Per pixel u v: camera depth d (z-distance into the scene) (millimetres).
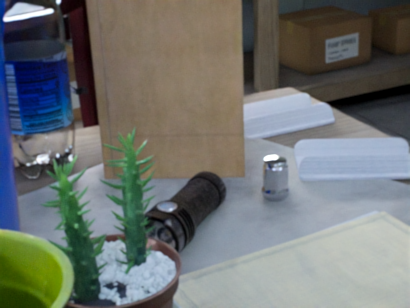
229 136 718
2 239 411
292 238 625
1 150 560
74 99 2770
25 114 717
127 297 448
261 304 537
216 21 678
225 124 713
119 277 466
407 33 3406
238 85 698
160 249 498
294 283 560
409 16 3405
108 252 497
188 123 714
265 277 569
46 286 398
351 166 723
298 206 676
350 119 864
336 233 624
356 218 649
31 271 406
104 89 703
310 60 3171
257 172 742
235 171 731
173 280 456
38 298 404
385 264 580
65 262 382
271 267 581
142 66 694
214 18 677
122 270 475
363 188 702
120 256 491
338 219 651
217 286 560
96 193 712
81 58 1920
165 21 678
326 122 852
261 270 578
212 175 663
